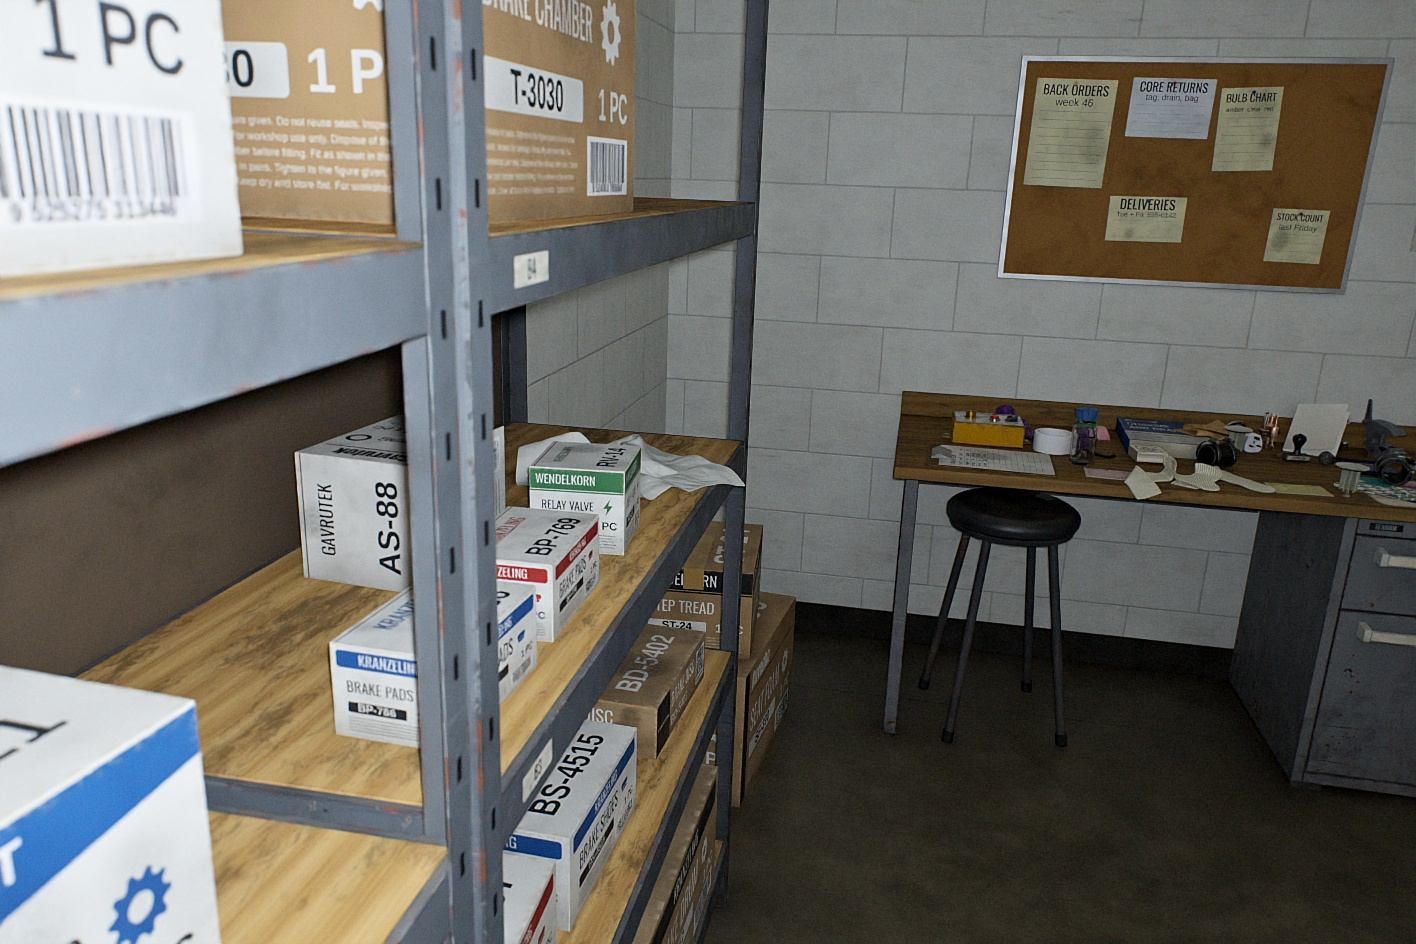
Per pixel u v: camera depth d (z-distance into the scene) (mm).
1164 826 2511
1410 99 2776
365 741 886
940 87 2981
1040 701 3090
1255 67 2805
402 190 640
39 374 352
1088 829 2487
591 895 1347
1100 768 2748
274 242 588
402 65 619
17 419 345
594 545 1206
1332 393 3002
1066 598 3309
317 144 788
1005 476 2590
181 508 1119
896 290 3154
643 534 1411
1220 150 2872
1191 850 2425
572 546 1119
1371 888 2322
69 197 412
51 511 950
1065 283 3058
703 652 1913
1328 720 2631
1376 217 2863
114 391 385
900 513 3338
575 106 989
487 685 765
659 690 1690
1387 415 2990
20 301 342
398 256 583
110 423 385
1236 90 2827
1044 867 2343
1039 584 3313
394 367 1548
